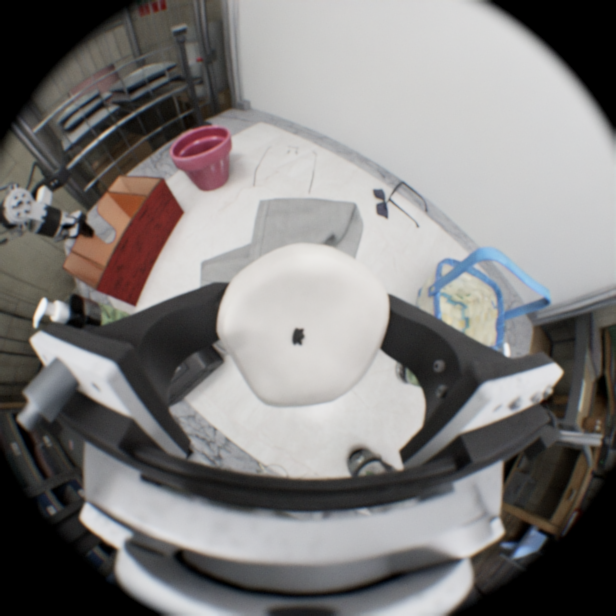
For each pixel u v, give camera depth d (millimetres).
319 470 293
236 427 301
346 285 70
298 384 82
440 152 366
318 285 72
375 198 472
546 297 180
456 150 332
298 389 82
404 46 185
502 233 396
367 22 163
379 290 69
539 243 315
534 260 356
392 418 334
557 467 555
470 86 185
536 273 372
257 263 75
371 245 428
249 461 287
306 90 413
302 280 72
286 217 400
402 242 443
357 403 336
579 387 300
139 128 768
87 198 389
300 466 293
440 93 242
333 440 313
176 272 362
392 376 357
